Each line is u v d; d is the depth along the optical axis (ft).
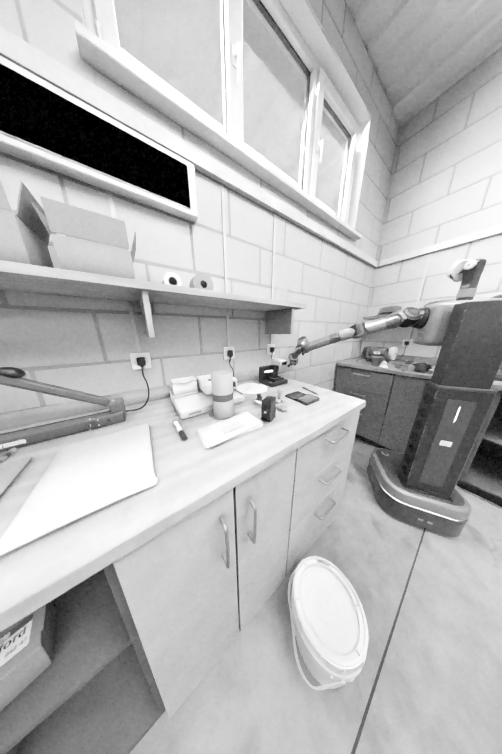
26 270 1.278
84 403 2.290
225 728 1.674
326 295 5.016
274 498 1.802
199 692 1.842
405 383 4.646
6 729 1.027
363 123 4.558
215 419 2.160
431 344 3.030
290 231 3.730
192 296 2.101
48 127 1.601
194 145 2.412
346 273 5.368
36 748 1.462
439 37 3.722
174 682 1.507
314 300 4.748
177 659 1.459
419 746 1.594
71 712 1.600
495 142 4.068
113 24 1.904
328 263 4.738
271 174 2.996
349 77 3.731
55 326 2.026
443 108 4.598
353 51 3.637
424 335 3.103
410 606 2.404
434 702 1.782
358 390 5.712
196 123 2.257
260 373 3.608
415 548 3.045
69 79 1.653
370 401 5.454
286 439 1.744
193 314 2.925
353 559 2.906
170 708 1.559
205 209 2.674
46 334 1.999
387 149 5.167
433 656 2.034
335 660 1.616
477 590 2.547
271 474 1.667
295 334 4.596
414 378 4.474
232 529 1.501
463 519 2.992
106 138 1.820
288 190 3.337
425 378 4.265
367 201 5.157
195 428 1.961
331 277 4.961
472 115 4.259
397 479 3.572
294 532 2.313
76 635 1.345
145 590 1.109
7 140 1.505
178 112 2.142
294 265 4.020
